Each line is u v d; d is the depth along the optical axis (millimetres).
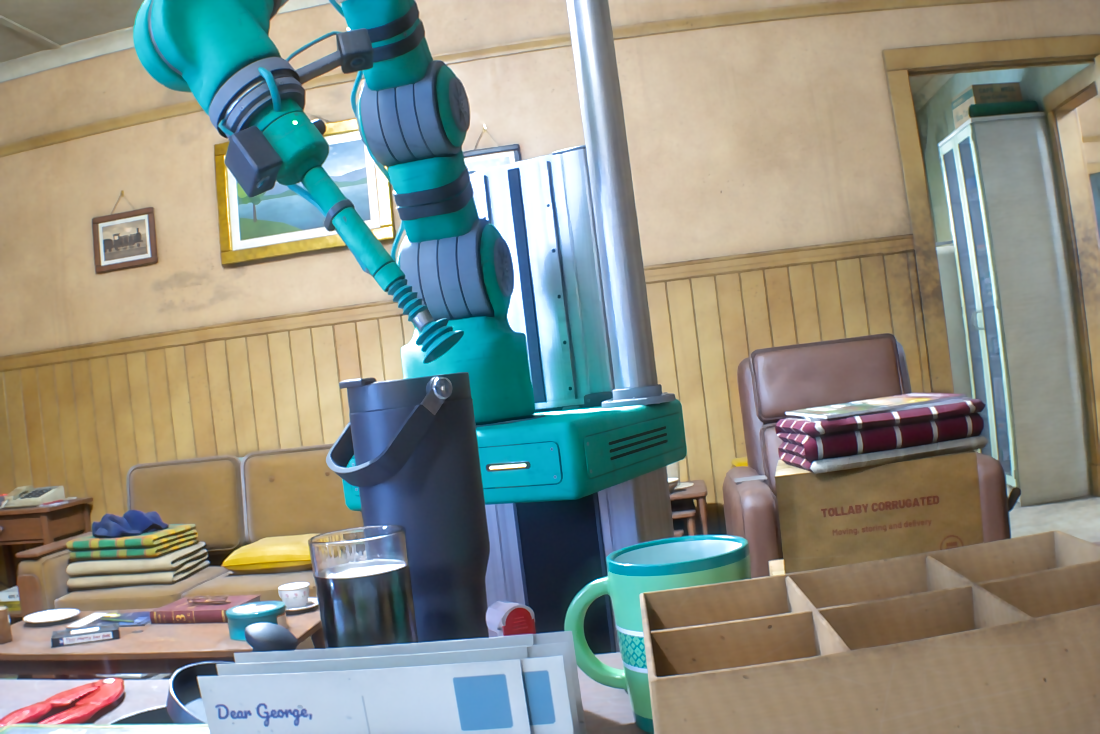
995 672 398
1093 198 7847
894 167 4131
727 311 4184
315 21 4389
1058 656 397
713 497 4181
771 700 403
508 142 4295
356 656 486
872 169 4140
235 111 697
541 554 1420
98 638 2565
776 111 4183
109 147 4486
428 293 1215
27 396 4504
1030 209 5277
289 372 4368
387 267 694
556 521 1408
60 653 2449
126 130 4477
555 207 1400
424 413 734
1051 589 476
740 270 4174
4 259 4539
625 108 4247
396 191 1189
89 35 4402
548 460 1074
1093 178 7796
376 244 699
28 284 4522
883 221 4134
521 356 1232
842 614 482
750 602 564
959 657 399
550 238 1398
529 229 1419
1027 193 5279
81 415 4472
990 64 4096
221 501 4148
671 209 4223
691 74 4220
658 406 1275
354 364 4339
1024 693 397
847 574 562
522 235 1420
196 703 655
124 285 4467
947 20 4110
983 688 398
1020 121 5285
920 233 4099
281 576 3594
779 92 4182
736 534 3091
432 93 1124
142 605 3482
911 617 480
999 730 398
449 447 751
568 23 4275
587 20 1280
